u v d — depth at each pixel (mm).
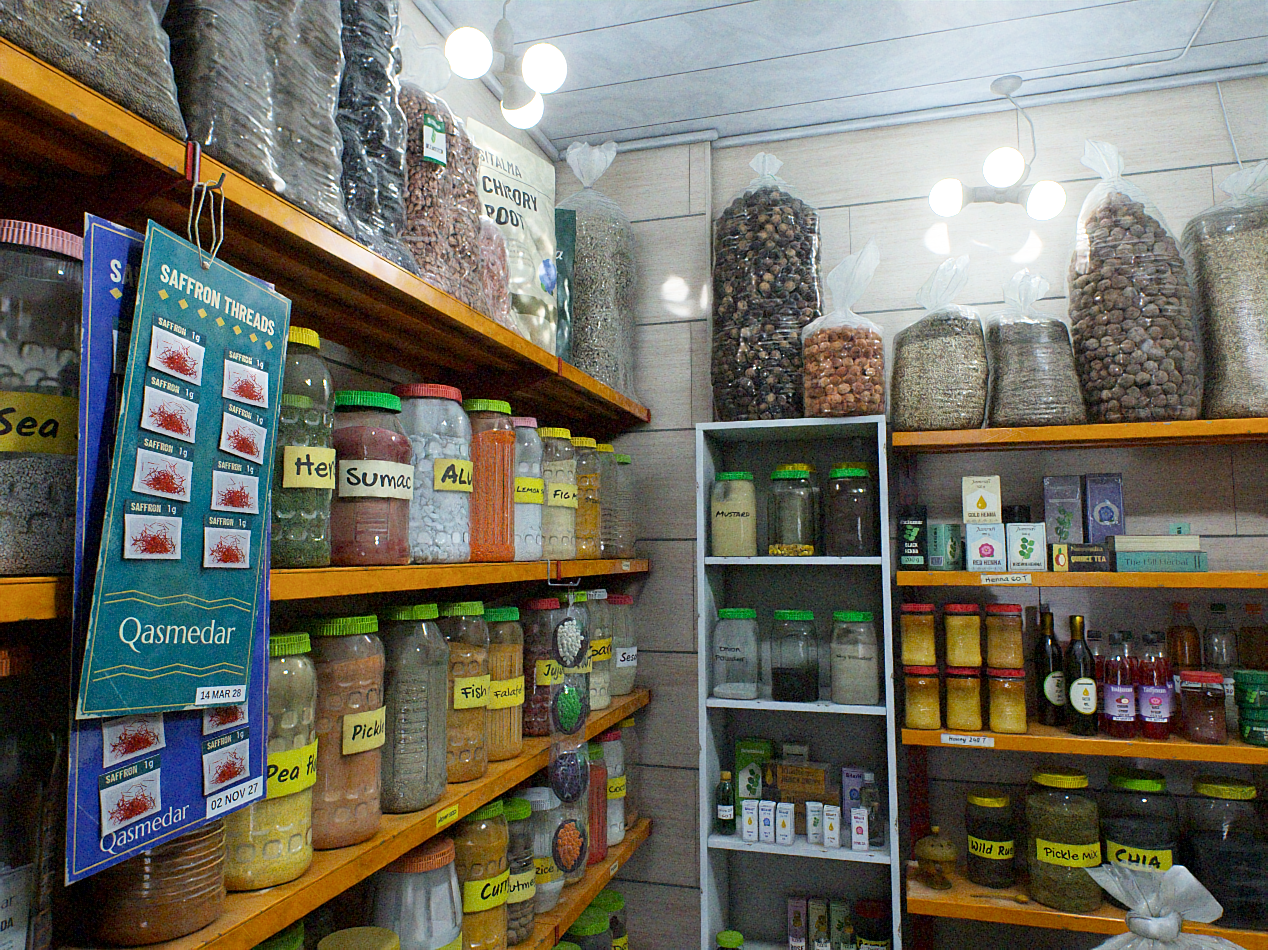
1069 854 1996
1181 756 1942
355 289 1330
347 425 1689
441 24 2051
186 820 853
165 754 831
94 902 897
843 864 2396
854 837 2136
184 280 852
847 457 2492
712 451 2440
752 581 2536
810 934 2359
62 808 963
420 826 1295
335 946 1268
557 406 2400
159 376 819
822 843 2187
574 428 2646
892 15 2064
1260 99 2285
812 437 2484
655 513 2584
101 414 775
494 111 2375
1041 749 2022
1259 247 2012
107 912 884
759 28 2114
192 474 854
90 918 896
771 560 2240
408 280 1309
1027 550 2090
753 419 2364
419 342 1702
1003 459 2382
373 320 1552
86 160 887
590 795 2139
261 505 946
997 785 2313
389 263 1262
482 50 1770
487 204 1900
